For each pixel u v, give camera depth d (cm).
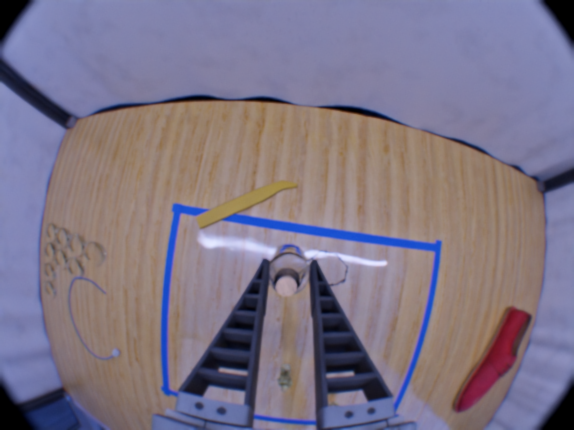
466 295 32.5
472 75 19.5
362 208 35.7
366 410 7.5
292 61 28.2
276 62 29.5
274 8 19.0
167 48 25.9
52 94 26.5
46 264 34.2
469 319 31.6
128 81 31.8
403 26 18.1
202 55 27.7
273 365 31.9
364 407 7.6
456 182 36.2
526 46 7.9
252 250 35.1
